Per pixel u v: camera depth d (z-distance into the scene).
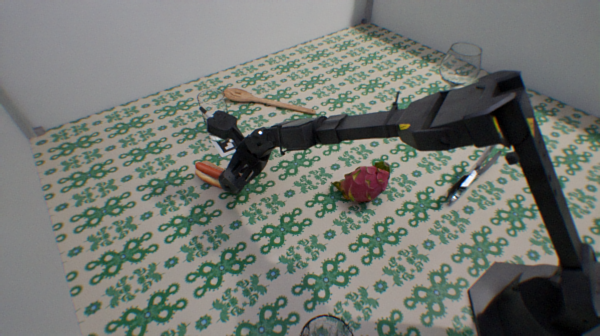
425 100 0.416
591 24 0.848
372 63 1.158
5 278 0.389
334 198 0.715
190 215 0.683
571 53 0.908
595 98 0.910
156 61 0.970
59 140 0.859
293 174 0.767
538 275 0.498
